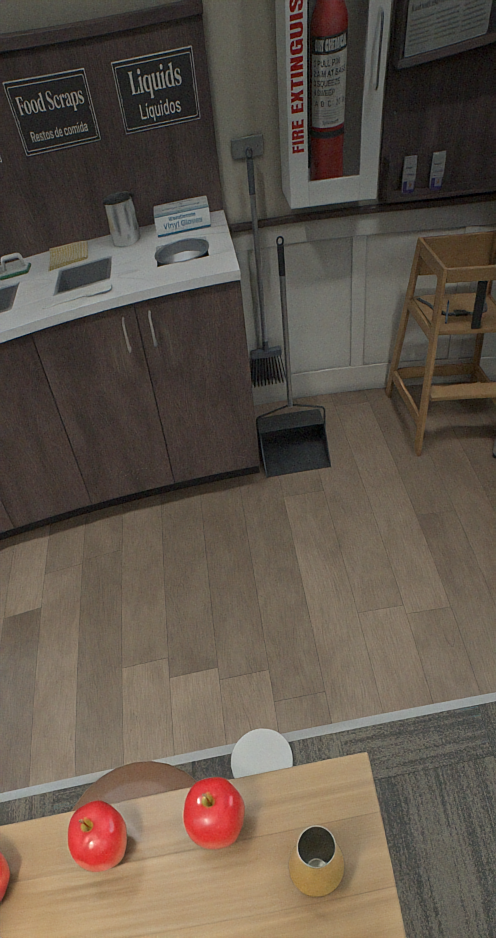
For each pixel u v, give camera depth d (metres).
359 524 2.189
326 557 2.131
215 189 1.736
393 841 1.681
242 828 0.748
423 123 1.665
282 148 1.644
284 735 1.847
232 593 2.097
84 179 1.646
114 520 2.326
